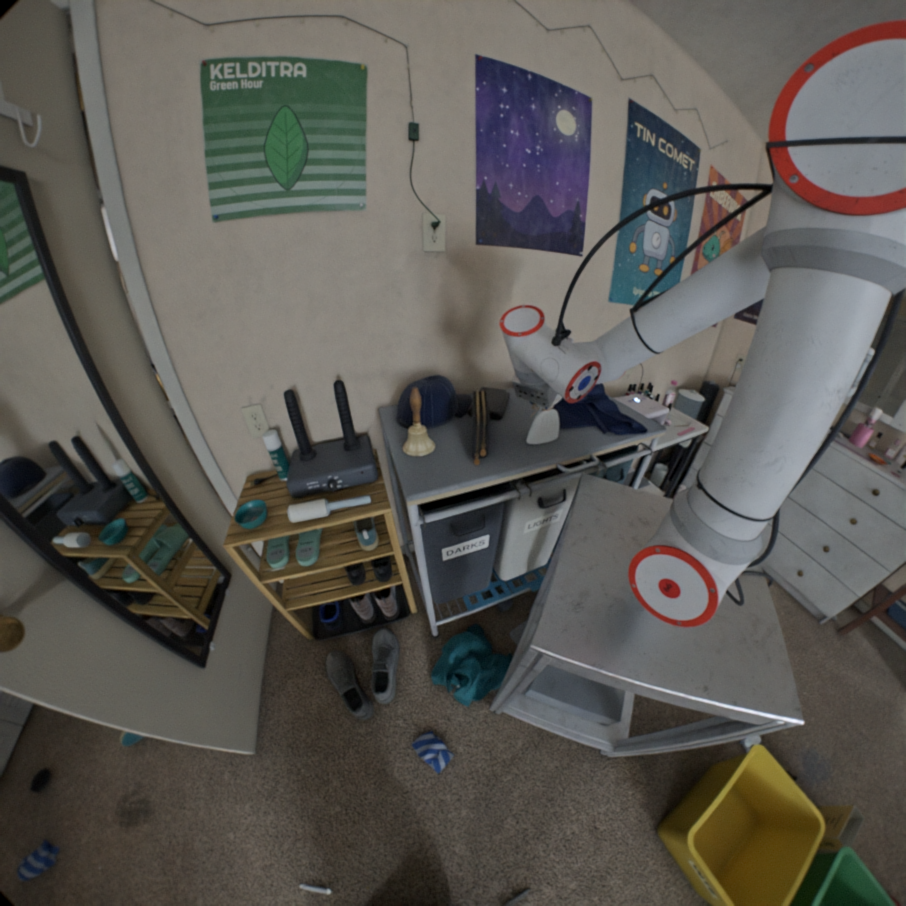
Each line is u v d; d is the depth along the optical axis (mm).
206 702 500
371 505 766
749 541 205
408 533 1346
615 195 795
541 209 756
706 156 774
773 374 152
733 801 422
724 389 1276
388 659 893
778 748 502
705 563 228
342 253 646
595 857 394
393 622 1077
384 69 391
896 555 541
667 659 314
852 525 723
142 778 394
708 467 231
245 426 783
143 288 448
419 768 635
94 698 232
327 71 353
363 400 914
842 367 111
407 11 306
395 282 748
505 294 895
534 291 924
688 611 249
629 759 618
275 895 271
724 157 794
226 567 811
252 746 584
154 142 291
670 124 657
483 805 546
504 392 950
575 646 350
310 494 768
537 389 572
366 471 803
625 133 654
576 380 392
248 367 700
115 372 427
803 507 949
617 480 933
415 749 679
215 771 500
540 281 910
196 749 534
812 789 352
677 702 285
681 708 725
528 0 331
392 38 342
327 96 392
